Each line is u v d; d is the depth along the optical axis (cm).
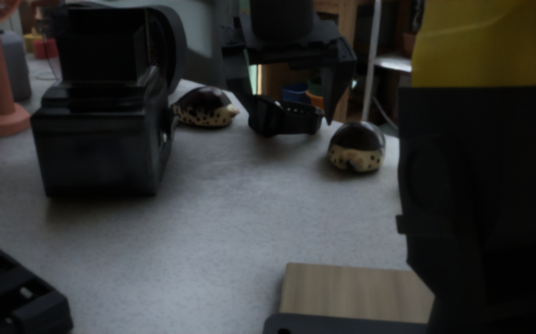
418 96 19.3
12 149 49.7
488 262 19.5
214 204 40.6
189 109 55.1
